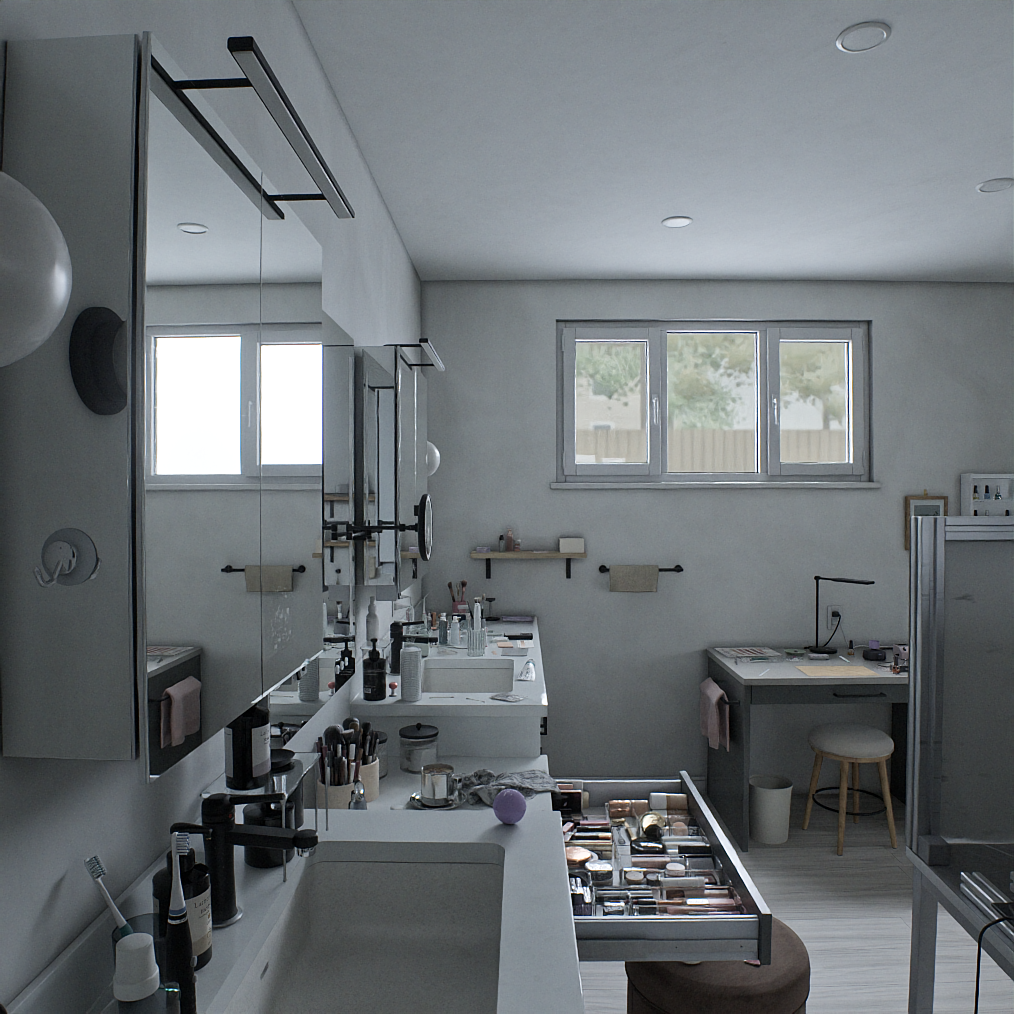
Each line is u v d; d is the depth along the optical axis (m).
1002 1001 2.160
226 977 0.903
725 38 1.791
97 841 0.884
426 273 3.720
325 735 1.792
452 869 1.287
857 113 2.138
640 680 3.835
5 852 0.719
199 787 1.177
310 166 1.070
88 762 0.870
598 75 1.962
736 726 3.307
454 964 1.217
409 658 2.196
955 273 3.662
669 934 1.419
